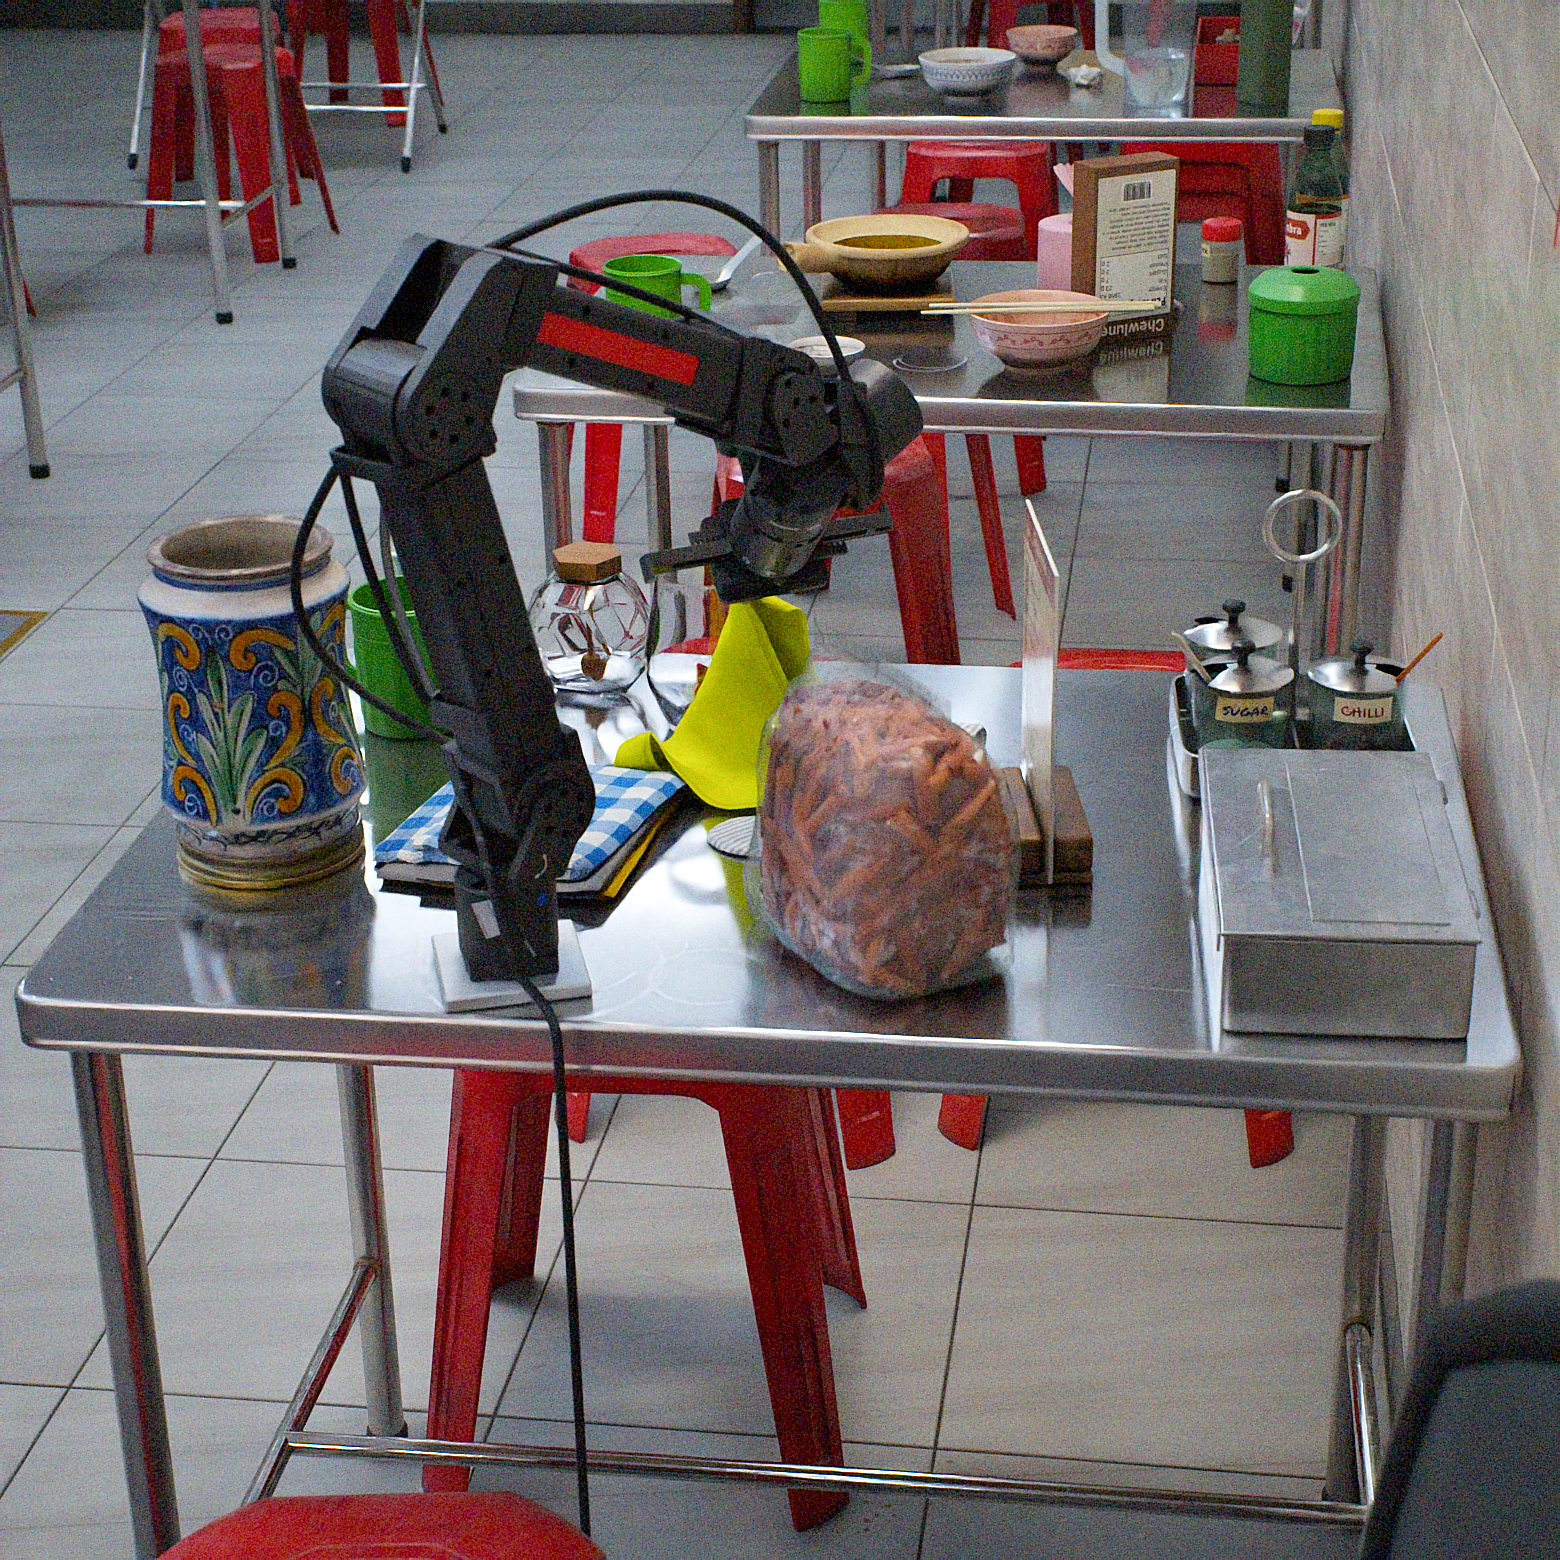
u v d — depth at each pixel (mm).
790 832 1700
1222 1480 2448
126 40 9699
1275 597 4464
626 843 1853
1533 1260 1607
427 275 1578
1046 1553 2364
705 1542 2385
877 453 1734
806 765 1684
